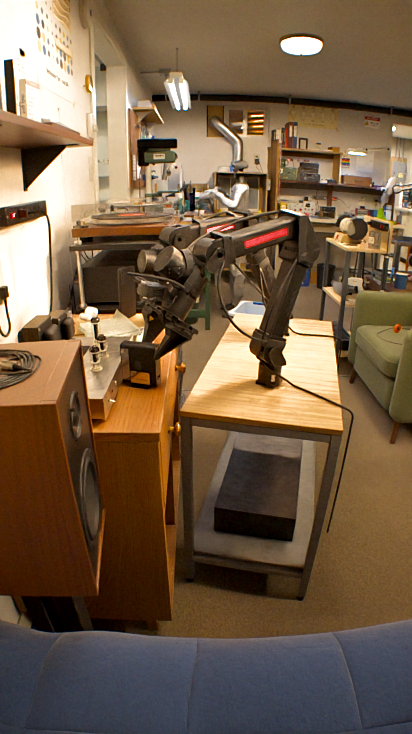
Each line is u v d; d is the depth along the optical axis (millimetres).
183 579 1289
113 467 800
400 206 6457
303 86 3632
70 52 1381
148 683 487
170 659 528
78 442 614
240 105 4306
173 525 1340
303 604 1193
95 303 1485
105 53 2162
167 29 2219
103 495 832
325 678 486
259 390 1091
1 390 500
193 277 862
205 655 537
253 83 3636
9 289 1070
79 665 507
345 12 1865
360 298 2286
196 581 1282
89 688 475
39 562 585
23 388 506
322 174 4629
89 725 432
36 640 550
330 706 452
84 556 587
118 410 835
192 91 4053
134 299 1348
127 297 1312
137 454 787
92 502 719
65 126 1041
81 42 1509
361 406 2298
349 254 2350
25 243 1160
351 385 2530
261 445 1540
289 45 2311
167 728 434
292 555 1196
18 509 535
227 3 1845
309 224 938
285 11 1913
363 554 1363
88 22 1480
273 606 1192
